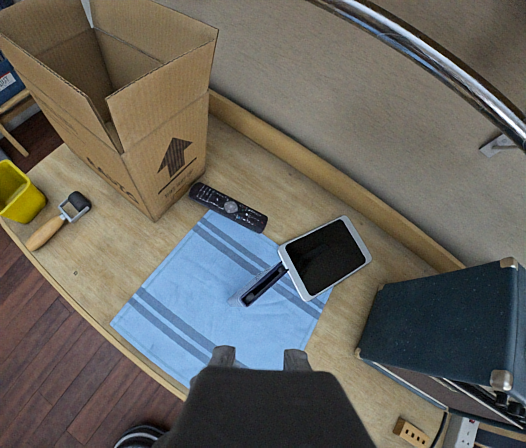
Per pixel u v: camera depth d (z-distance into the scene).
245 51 0.462
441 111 0.327
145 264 0.434
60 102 0.249
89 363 0.995
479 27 0.216
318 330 0.439
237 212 0.493
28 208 0.395
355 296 0.483
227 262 0.465
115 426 0.895
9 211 0.353
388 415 0.382
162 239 0.461
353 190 0.537
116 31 0.343
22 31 0.272
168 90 0.249
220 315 0.419
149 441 0.763
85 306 0.380
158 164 0.344
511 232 0.375
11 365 0.892
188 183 0.498
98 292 0.395
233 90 0.568
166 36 0.302
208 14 0.435
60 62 0.357
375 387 0.405
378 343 0.378
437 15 0.239
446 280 0.324
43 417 0.831
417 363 0.278
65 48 0.348
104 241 0.436
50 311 1.054
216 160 0.569
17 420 0.789
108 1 0.305
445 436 0.370
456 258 0.522
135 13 0.298
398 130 0.400
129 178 0.311
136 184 0.324
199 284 0.437
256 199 0.542
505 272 0.233
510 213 0.354
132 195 0.395
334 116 0.463
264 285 0.329
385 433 0.365
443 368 0.237
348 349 0.431
